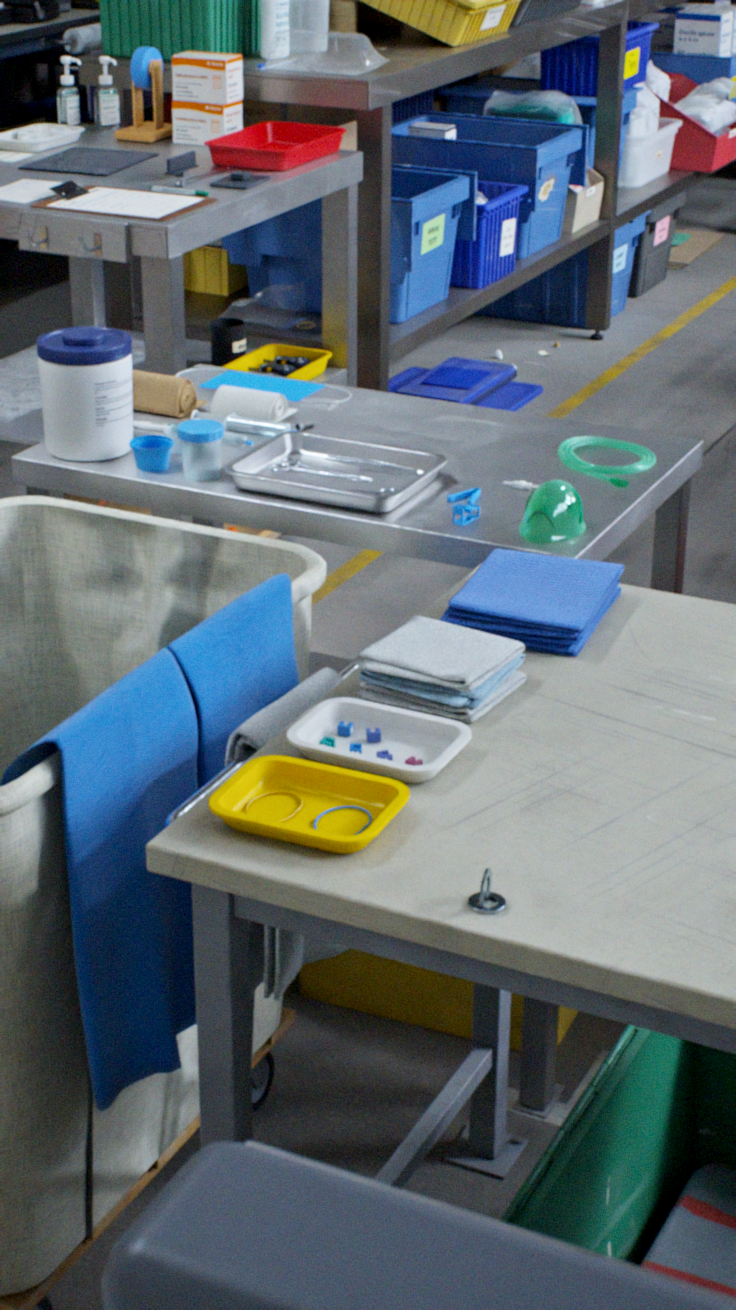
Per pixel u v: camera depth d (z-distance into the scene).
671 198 7.028
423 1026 3.115
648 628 2.355
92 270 5.142
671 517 2.985
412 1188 2.774
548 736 2.103
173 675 2.275
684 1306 0.342
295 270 5.342
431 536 2.634
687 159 7.105
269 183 4.423
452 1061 3.037
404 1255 0.354
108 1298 0.357
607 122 6.300
